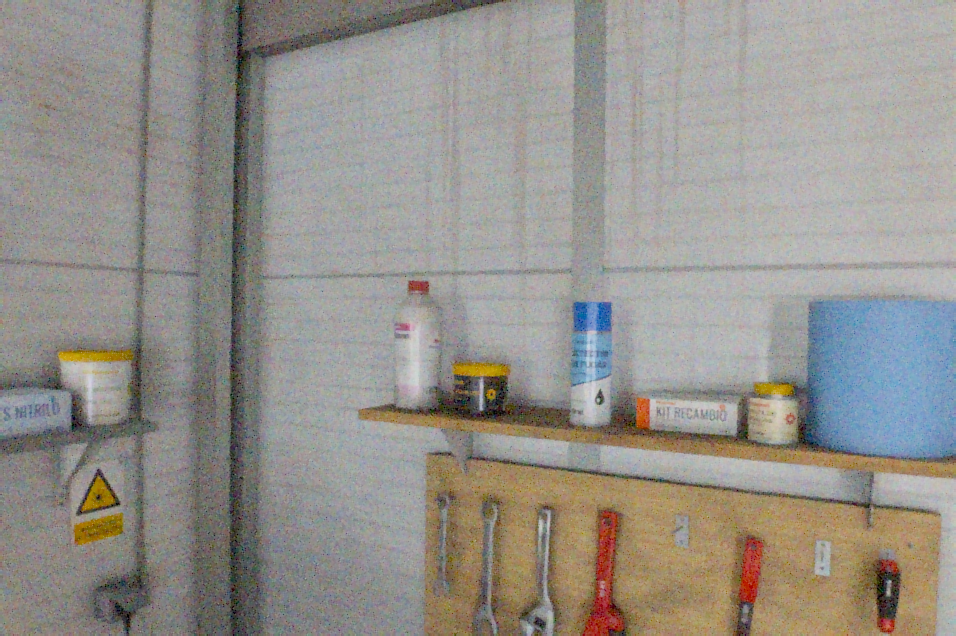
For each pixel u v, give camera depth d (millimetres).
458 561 1363
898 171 1023
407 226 1459
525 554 1292
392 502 1477
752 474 1126
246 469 1637
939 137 996
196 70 1556
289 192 1622
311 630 1590
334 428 1555
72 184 1307
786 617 1072
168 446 1512
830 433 906
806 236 1088
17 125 1213
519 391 1332
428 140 1432
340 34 1518
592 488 1229
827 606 1043
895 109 1024
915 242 1013
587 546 1233
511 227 1340
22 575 1230
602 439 1023
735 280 1140
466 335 1388
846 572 1031
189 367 1559
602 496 1220
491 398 1181
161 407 1497
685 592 1149
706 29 1161
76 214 1317
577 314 1098
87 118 1330
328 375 1562
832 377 905
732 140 1141
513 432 1094
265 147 1659
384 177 1487
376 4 1422
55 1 1263
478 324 1375
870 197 1042
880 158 1035
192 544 1570
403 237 1462
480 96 1373
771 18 1110
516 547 1301
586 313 1086
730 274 1144
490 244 1362
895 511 999
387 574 1483
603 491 1219
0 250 1193
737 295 1139
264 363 1659
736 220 1139
